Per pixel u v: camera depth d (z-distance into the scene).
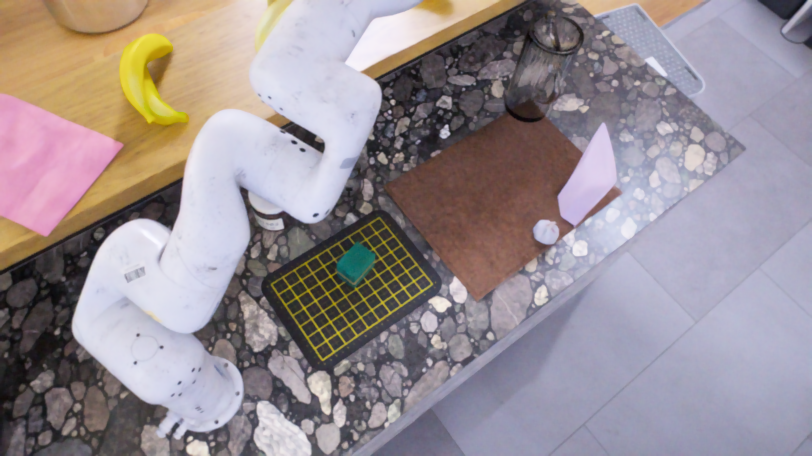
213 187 0.600
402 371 0.996
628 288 2.092
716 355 1.997
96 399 0.936
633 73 1.372
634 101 1.330
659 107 1.328
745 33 2.781
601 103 1.320
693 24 2.783
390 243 1.107
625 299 2.070
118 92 0.899
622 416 1.874
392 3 0.634
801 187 2.370
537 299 1.079
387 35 1.001
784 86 2.634
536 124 1.270
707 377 1.958
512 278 1.095
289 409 0.952
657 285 2.107
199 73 0.929
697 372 1.963
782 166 2.414
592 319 2.024
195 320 0.660
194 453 0.910
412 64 1.331
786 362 2.005
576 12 1.456
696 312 2.068
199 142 0.610
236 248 0.632
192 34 0.967
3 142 0.835
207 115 0.891
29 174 0.813
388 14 0.656
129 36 1.459
